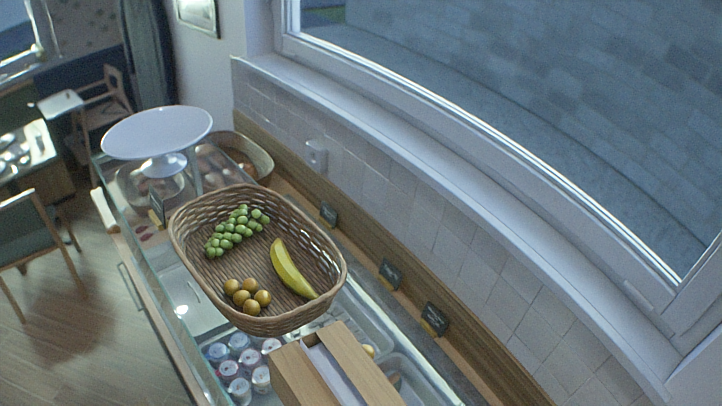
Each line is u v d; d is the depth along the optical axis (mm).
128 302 2479
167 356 2067
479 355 1094
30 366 2272
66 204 3044
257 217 805
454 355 1170
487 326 1033
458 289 1069
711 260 507
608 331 686
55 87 2648
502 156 831
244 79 1456
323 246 756
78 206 3015
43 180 2764
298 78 1224
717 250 489
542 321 856
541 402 948
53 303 2507
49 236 2164
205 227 859
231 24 1309
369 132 1020
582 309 717
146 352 2293
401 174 1036
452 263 1041
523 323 913
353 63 1078
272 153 1563
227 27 1344
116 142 894
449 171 929
